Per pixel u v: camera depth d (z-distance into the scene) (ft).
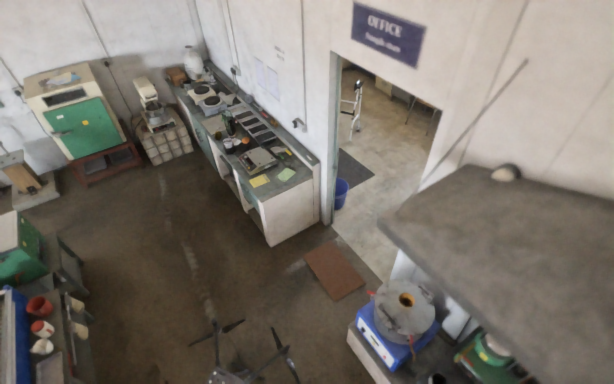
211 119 12.657
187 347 9.348
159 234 12.292
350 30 6.604
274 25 9.145
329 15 6.961
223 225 12.491
